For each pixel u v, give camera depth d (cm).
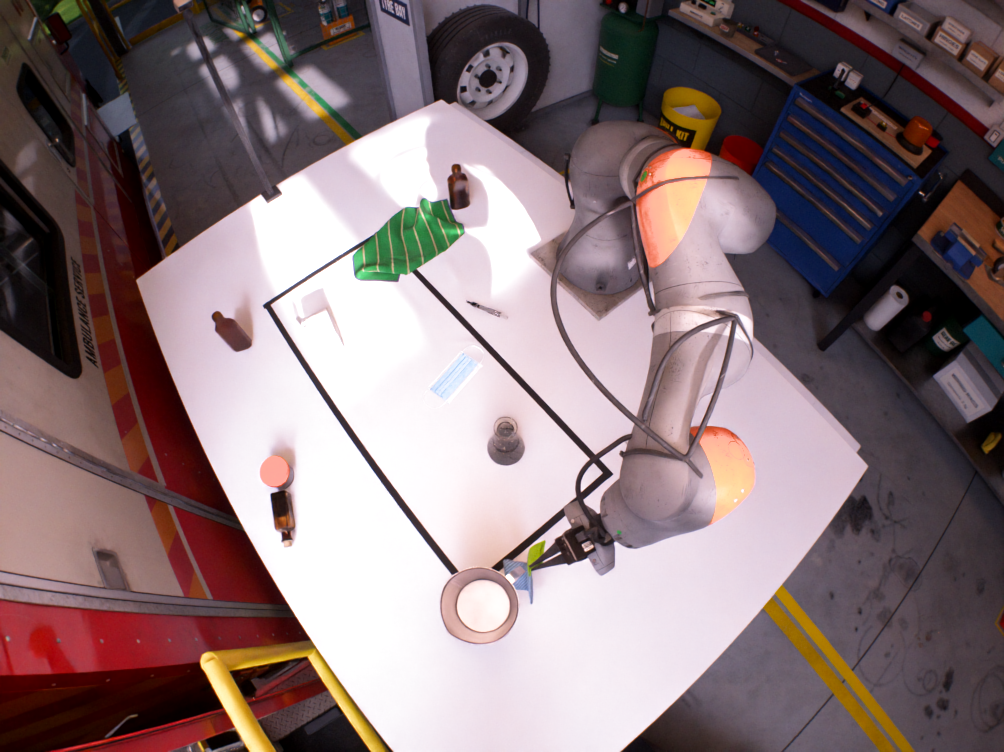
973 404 171.1
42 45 187.4
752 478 55.8
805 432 112.3
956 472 190.7
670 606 96.1
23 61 149.6
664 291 61.1
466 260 134.5
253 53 357.0
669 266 59.8
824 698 152.6
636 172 76.5
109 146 271.9
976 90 127.9
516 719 86.7
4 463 65.4
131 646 73.0
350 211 143.8
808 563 177.1
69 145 184.7
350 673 90.2
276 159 282.8
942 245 135.1
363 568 99.9
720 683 158.9
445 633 94.4
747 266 241.9
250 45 365.6
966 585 166.5
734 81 230.3
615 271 121.6
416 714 86.9
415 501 106.4
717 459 54.6
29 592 55.4
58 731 66.7
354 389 118.0
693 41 233.2
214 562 131.4
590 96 306.9
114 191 238.0
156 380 171.3
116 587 80.1
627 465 57.5
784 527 102.4
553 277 54.8
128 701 80.5
